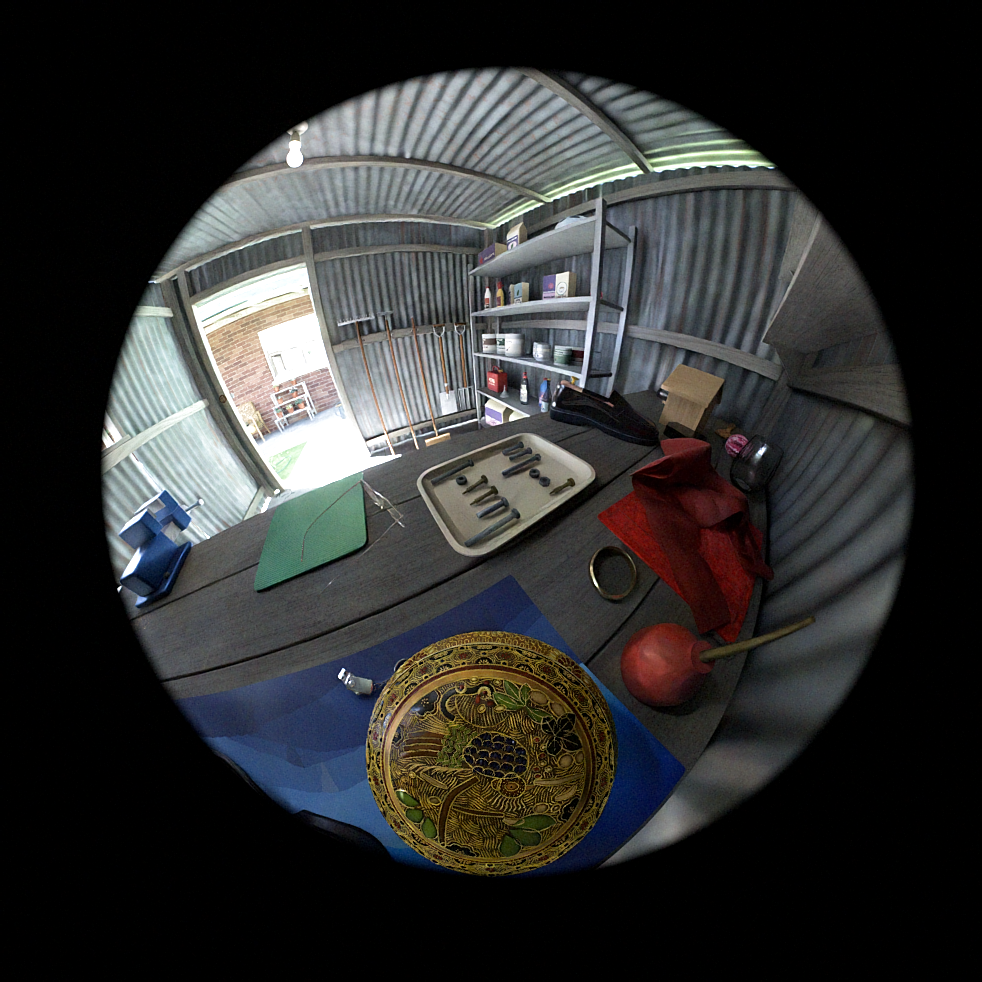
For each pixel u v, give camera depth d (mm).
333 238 753
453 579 200
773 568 173
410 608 170
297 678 88
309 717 65
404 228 989
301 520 239
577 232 609
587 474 323
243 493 1056
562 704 59
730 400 640
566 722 51
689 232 401
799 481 204
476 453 365
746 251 276
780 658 72
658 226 487
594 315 752
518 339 1420
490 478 330
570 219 598
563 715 54
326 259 817
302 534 219
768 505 307
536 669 75
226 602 110
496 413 2075
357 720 78
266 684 69
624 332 922
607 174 434
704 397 383
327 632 135
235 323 1515
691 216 343
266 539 200
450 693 60
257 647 92
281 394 2859
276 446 2396
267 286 1006
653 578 188
